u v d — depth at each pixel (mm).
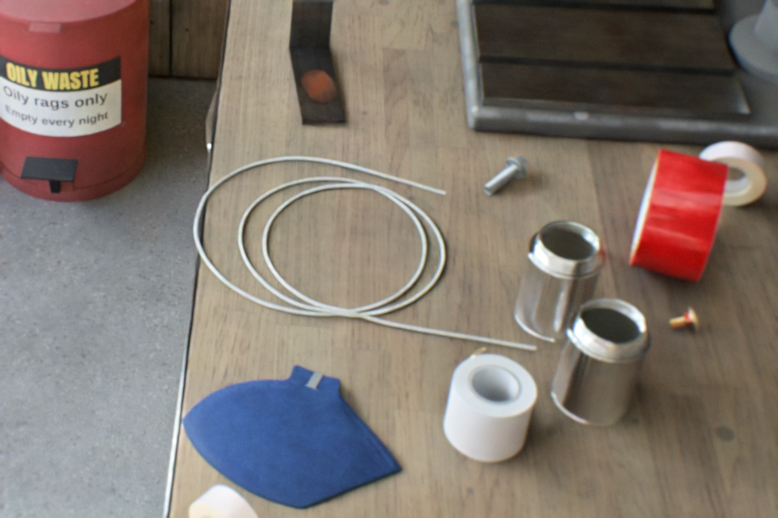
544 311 1091
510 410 990
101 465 2106
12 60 2354
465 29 1388
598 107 1283
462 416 1004
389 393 1063
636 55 1340
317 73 1358
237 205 1218
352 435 1020
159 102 2775
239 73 1363
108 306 2351
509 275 1162
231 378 1069
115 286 2387
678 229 1104
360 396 1060
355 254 1175
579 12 1393
